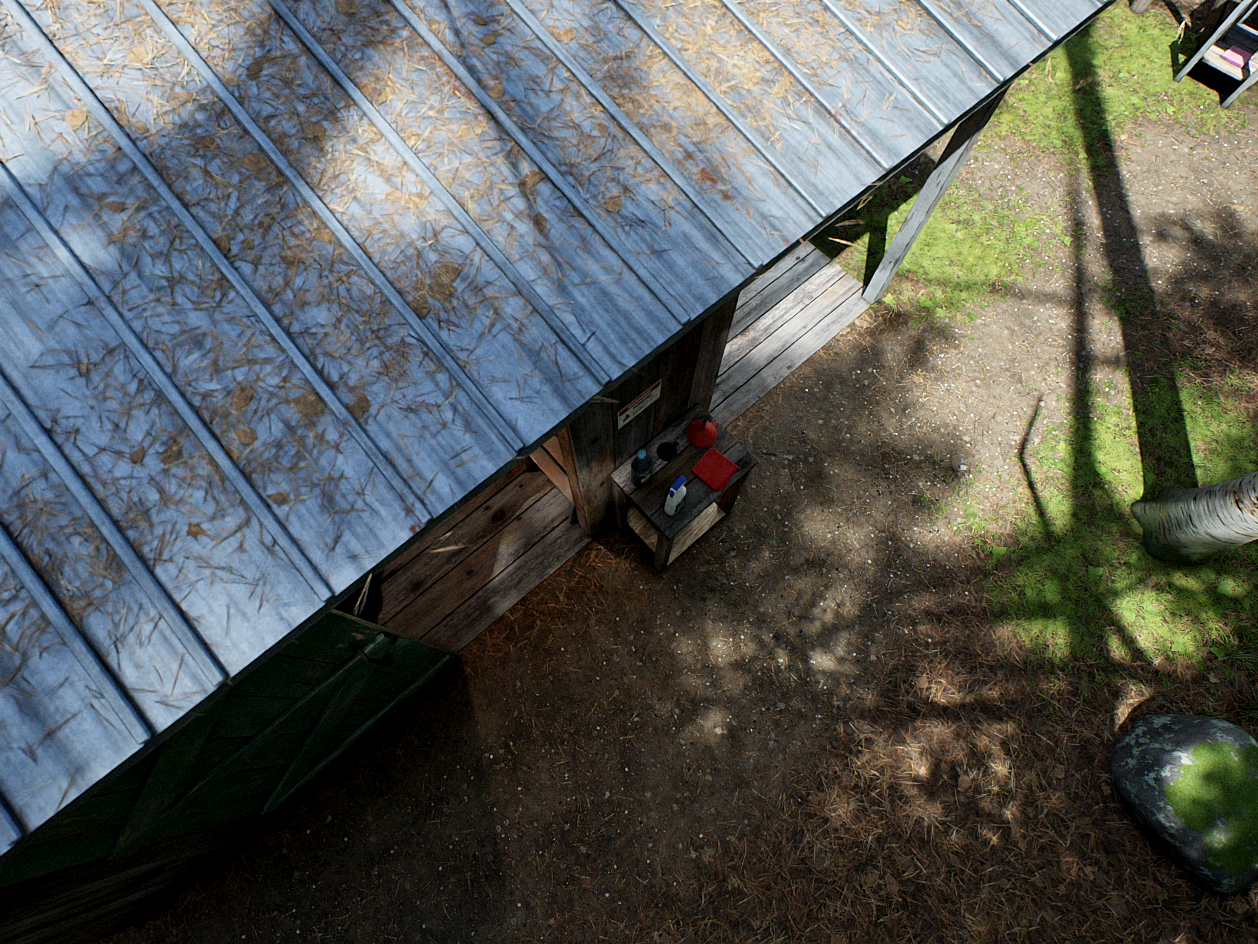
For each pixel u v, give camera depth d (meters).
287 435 1.127
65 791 0.970
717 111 1.384
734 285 1.293
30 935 2.053
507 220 1.266
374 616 3.245
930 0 1.507
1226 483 2.929
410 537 1.113
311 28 1.317
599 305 1.250
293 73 1.289
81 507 1.063
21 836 0.945
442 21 1.353
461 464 1.151
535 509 3.437
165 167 1.210
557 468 3.310
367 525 1.109
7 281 1.132
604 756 2.976
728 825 2.855
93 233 1.169
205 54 1.272
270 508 1.097
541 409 1.190
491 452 1.162
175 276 1.165
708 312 1.399
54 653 1.011
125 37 1.264
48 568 1.037
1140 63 4.591
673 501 2.484
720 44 1.422
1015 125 4.398
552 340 1.223
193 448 1.102
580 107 1.347
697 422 2.749
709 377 2.668
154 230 1.183
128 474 1.083
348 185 1.247
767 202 1.346
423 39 1.334
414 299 1.207
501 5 1.383
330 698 2.251
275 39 1.301
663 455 2.707
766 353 3.761
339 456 1.130
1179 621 3.133
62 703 0.997
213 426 1.113
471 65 1.340
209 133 1.239
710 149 1.356
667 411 2.616
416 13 1.350
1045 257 3.975
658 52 1.402
